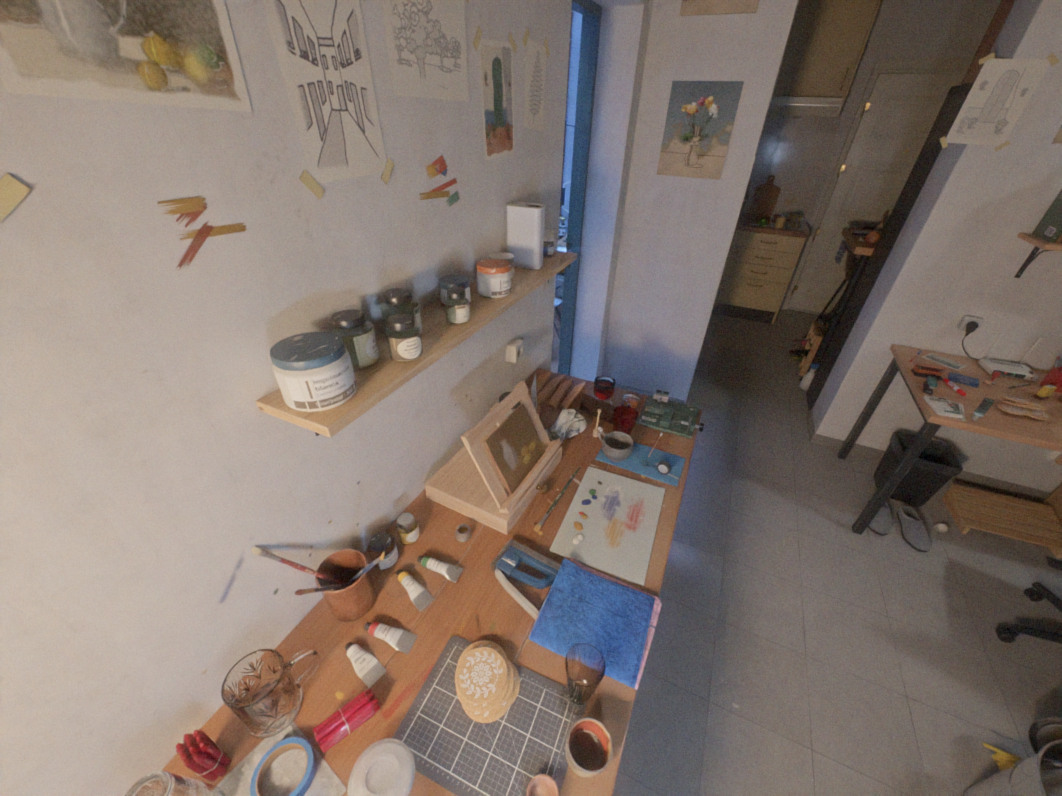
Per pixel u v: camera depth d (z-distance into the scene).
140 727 0.661
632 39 1.961
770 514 2.241
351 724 0.733
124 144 0.470
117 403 0.526
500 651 0.859
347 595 0.864
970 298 2.048
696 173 2.242
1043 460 2.260
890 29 3.329
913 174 2.335
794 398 3.177
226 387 0.643
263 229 0.632
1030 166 1.755
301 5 0.597
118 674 0.610
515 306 1.493
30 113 0.405
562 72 1.355
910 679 1.596
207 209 0.559
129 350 0.523
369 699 0.767
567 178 4.472
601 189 2.346
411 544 1.084
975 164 1.817
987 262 1.958
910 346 2.250
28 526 0.481
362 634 0.897
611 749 0.702
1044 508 2.177
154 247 0.519
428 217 0.957
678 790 1.315
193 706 0.737
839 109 3.341
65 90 0.420
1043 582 1.952
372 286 0.858
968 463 2.419
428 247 0.984
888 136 3.612
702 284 2.529
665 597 1.839
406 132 0.833
